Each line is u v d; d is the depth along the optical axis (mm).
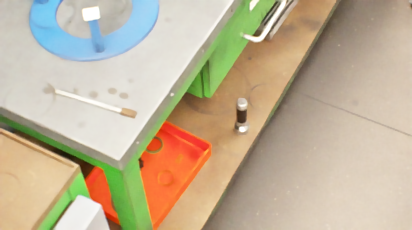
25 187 1057
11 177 1069
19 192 1052
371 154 2079
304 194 2006
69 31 1224
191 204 1752
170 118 1917
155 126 1172
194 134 1881
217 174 1802
